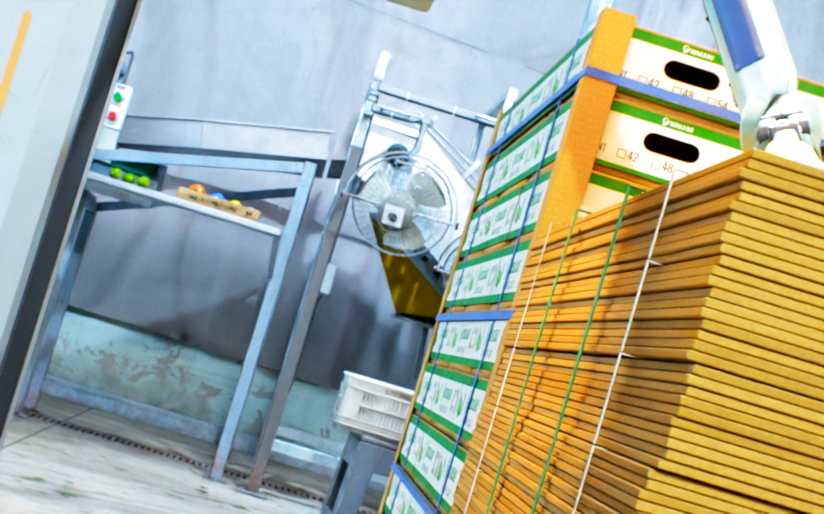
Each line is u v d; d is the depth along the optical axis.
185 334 7.095
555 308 2.033
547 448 1.729
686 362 1.309
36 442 5.134
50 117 1.495
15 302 1.519
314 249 7.135
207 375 7.121
